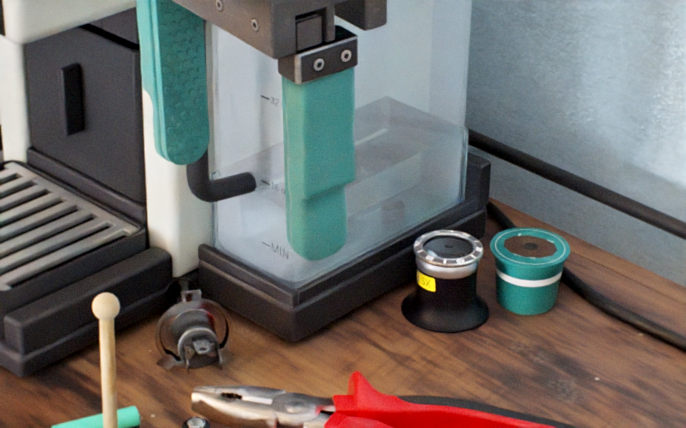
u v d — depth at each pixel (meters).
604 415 0.896
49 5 0.826
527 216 1.086
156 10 0.621
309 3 0.538
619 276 1.023
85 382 0.910
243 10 0.544
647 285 1.014
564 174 1.042
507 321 0.975
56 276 0.916
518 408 0.900
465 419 0.855
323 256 0.595
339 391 0.909
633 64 1.037
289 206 0.586
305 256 0.590
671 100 1.025
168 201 0.942
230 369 0.925
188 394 0.903
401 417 0.852
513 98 1.118
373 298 0.979
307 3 0.538
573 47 1.067
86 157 0.986
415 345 0.950
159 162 0.935
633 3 1.021
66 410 0.887
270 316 0.940
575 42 1.064
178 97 0.643
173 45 0.631
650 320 0.966
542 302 0.978
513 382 0.921
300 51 0.547
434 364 0.934
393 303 0.989
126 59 0.927
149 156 0.939
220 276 0.959
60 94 0.959
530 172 1.129
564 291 1.006
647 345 0.957
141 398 0.899
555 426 0.852
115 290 0.929
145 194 0.962
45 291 0.913
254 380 0.916
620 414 0.897
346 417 0.842
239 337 0.953
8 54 1.001
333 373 0.924
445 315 0.964
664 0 1.004
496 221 1.072
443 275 0.952
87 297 0.915
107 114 0.957
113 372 0.796
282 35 0.537
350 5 0.561
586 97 1.073
